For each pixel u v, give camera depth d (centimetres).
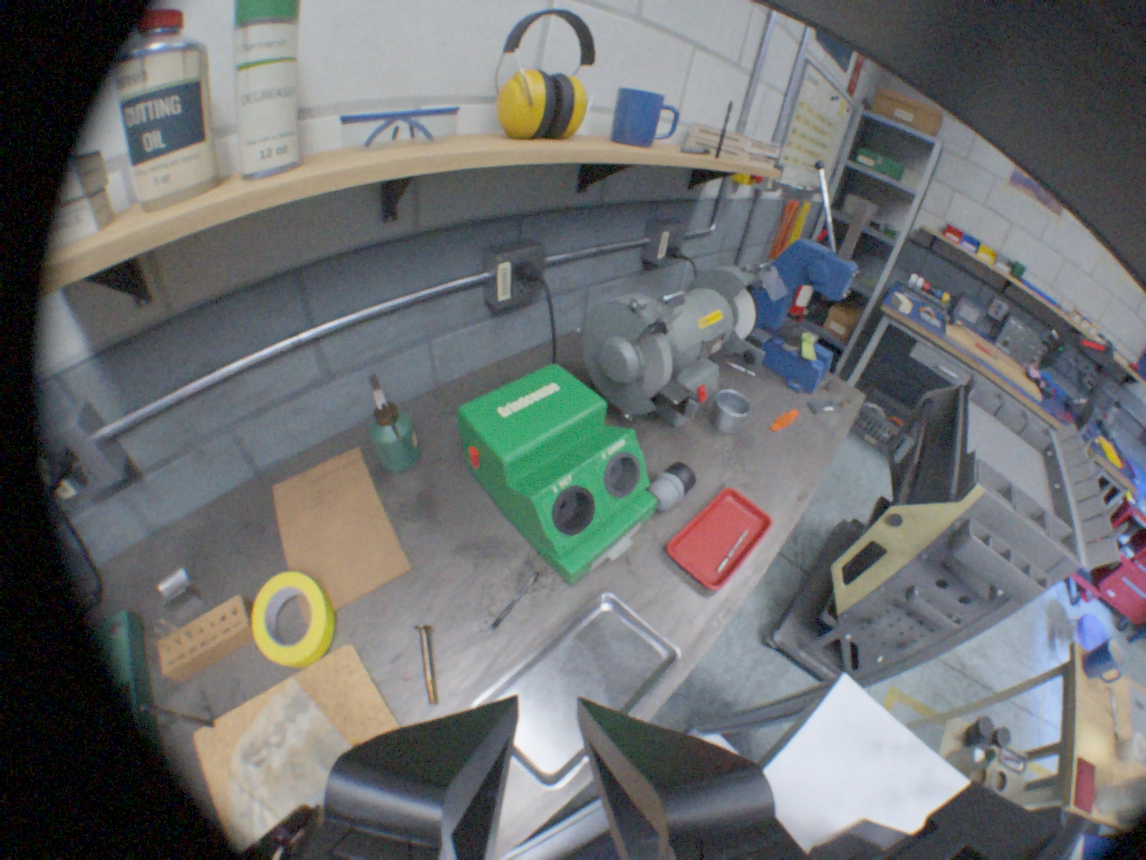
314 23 20.1
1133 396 128.5
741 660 115.0
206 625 18.3
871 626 83.2
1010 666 111.3
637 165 79.2
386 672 28.7
